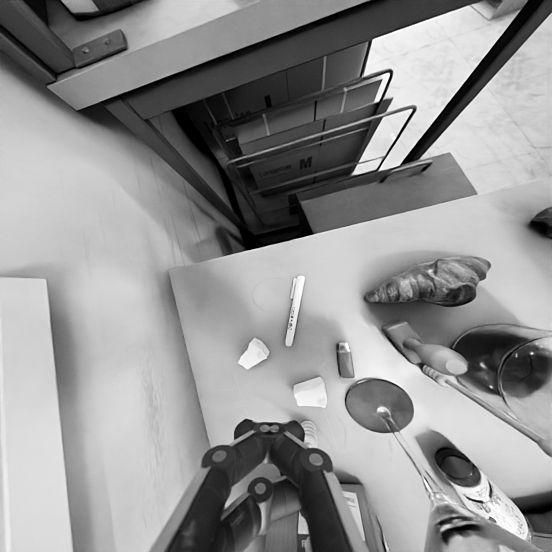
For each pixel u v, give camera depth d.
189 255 0.394
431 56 1.070
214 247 0.546
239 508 0.090
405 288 0.193
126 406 0.178
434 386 0.207
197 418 0.254
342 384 0.221
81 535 0.125
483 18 1.058
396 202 0.442
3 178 0.155
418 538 0.189
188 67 0.212
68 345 0.155
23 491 0.103
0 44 0.169
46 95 0.219
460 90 0.342
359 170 1.029
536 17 0.241
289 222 0.896
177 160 0.346
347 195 0.463
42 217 0.171
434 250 0.229
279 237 1.039
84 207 0.212
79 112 0.256
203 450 0.244
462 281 0.172
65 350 0.152
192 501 0.067
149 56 0.197
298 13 0.189
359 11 0.203
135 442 0.175
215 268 0.269
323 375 0.226
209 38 0.193
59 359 0.146
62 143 0.216
